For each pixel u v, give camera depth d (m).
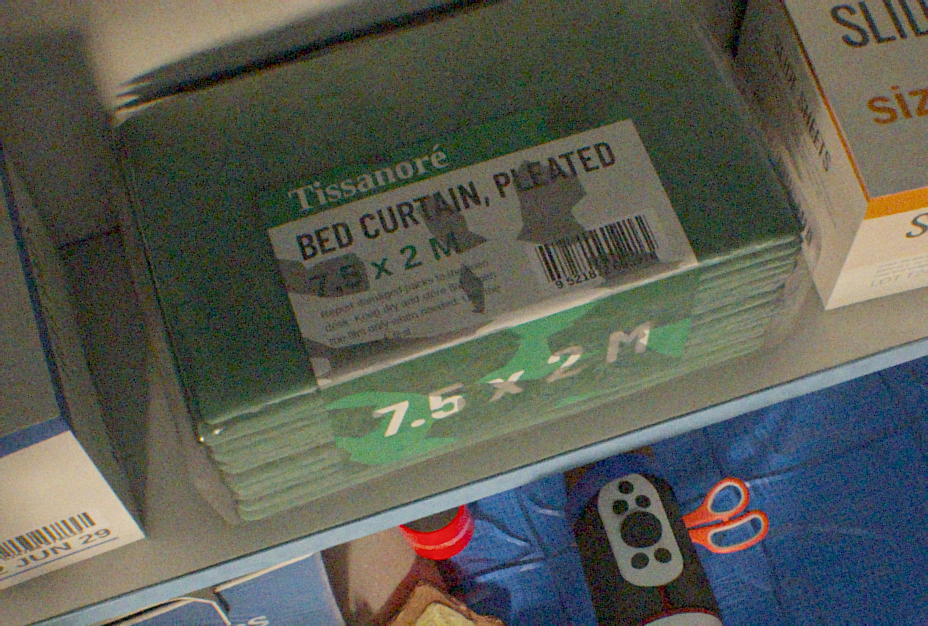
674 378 1.125
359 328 0.928
